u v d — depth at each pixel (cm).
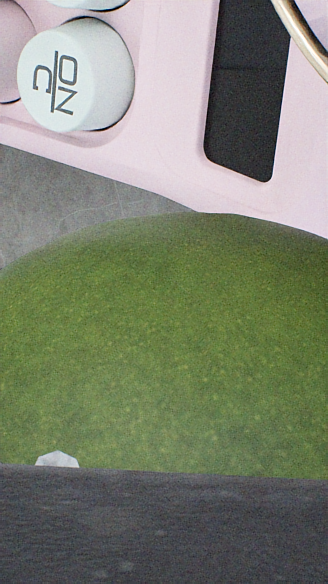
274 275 14.3
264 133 21.1
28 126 24.3
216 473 13.0
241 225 15.1
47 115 23.0
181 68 21.9
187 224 15.1
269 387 13.4
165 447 13.1
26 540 5.4
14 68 23.6
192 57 21.7
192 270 14.2
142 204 25.3
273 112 20.9
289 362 13.5
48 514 5.6
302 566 5.3
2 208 27.3
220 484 6.0
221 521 5.6
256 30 20.9
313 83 19.9
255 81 21.1
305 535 5.5
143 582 5.1
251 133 21.3
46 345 13.7
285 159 20.6
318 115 19.9
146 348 13.4
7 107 24.6
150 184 23.1
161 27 22.0
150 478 6.0
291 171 20.6
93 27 22.8
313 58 12.5
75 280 14.2
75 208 26.3
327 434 13.4
